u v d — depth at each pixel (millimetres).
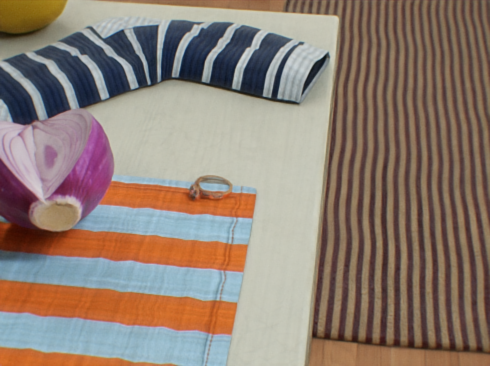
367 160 2116
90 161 480
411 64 2469
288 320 463
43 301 470
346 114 2270
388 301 1749
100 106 620
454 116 2265
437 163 2109
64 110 608
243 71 632
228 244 507
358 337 1669
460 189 2030
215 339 451
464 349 1656
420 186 2039
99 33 660
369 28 2631
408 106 2302
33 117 599
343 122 2241
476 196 2007
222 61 637
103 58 630
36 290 476
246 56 639
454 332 1681
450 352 1657
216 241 509
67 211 470
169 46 646
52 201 464
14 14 673
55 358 439
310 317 469
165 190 545
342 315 1713
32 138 514
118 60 634
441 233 1911
